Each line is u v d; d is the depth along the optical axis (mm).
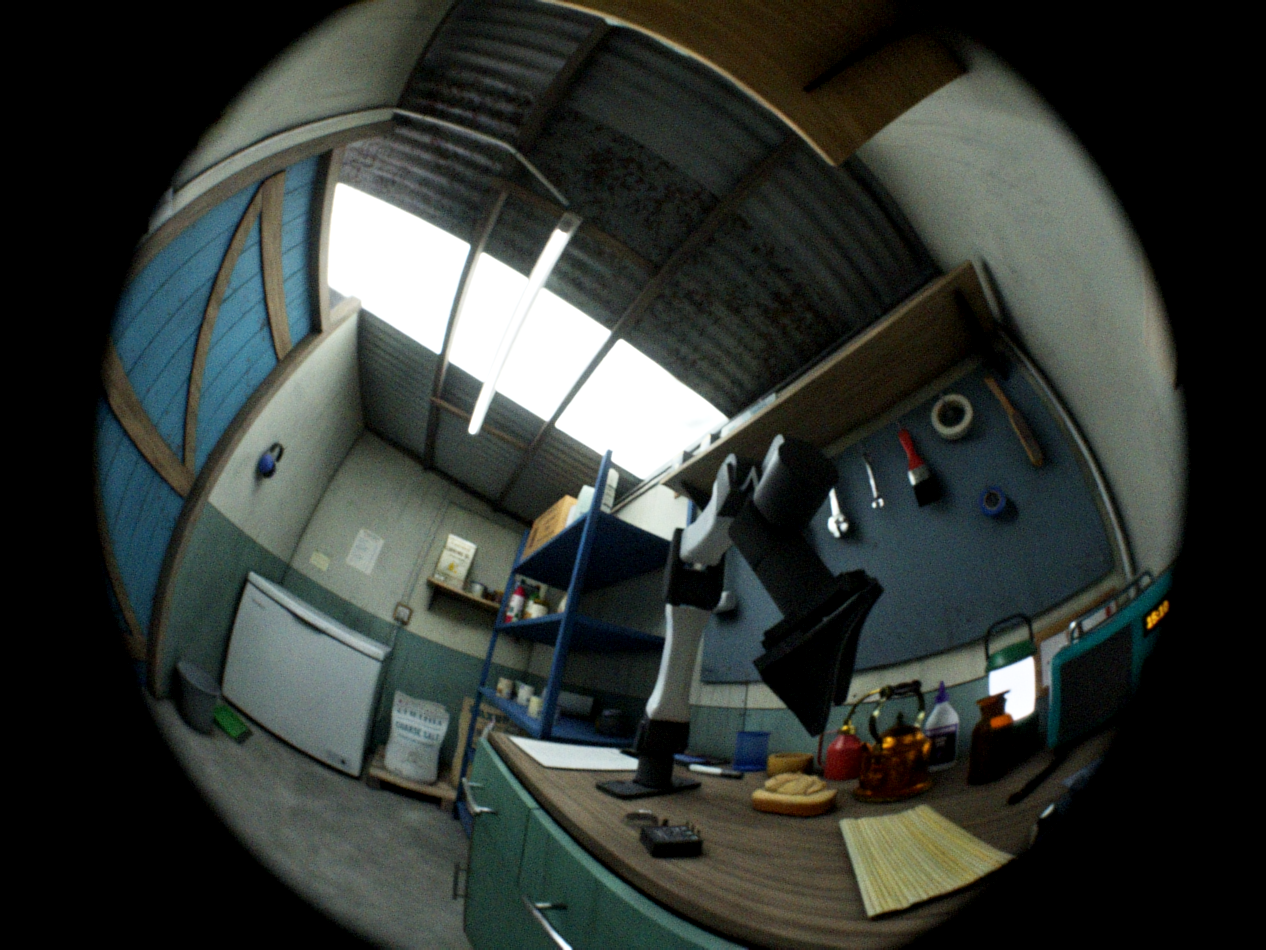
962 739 271
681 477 1192
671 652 480
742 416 1022
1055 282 167
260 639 801
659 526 1608
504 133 721
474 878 274
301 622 1028
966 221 334
